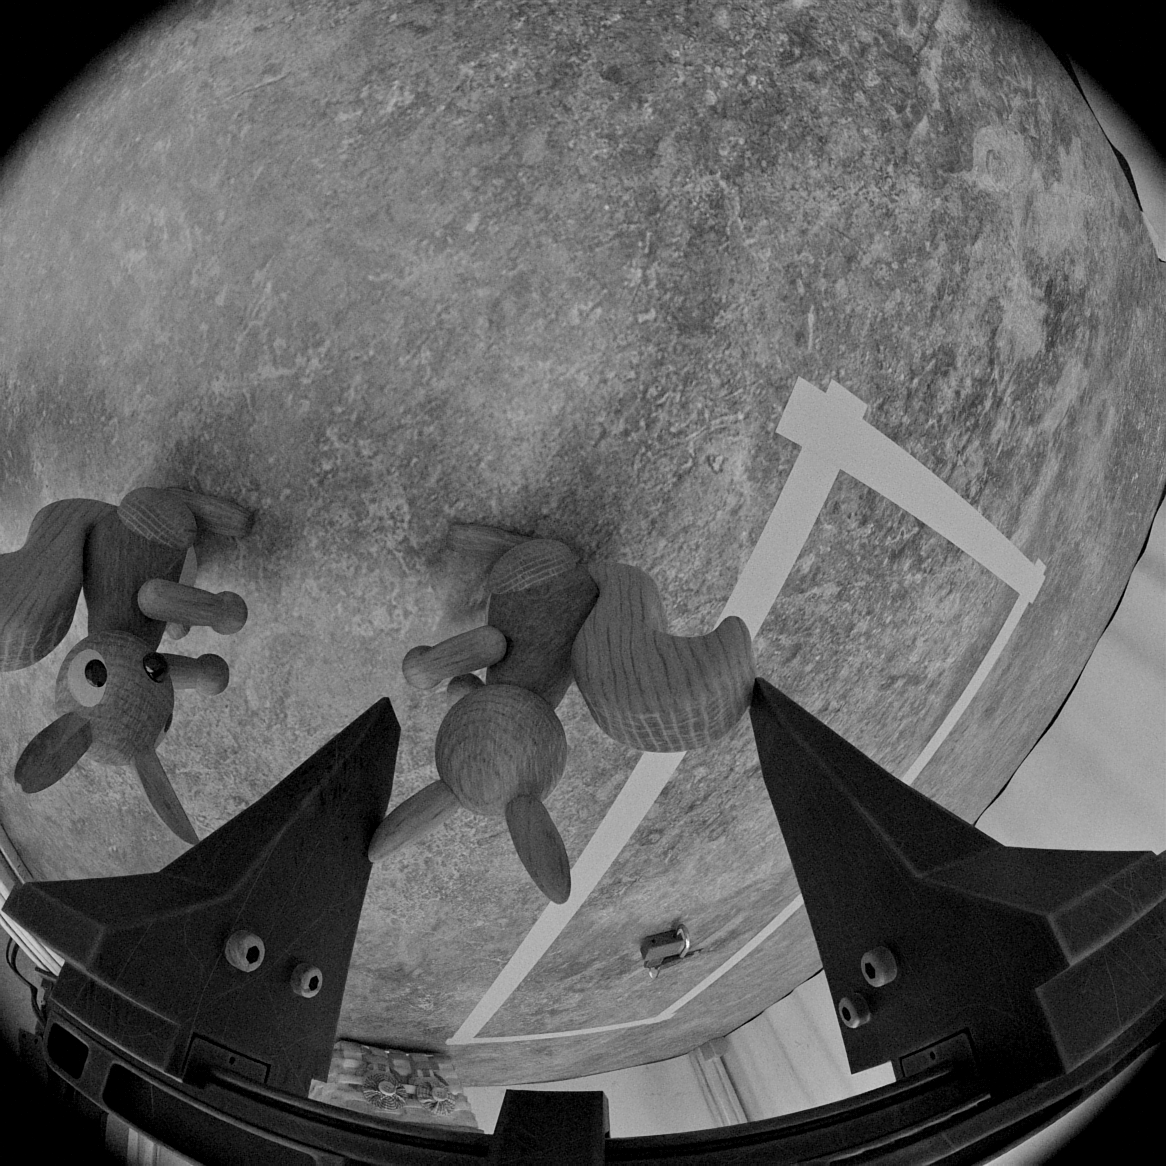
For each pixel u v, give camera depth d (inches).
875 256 5.46
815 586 7.91
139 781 2.84
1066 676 14.22
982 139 4.53
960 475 7.70
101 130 2.24
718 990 18.47
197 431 4.60
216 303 4.02
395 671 6.72
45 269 2.84
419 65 3.27
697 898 12.24
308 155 3.52
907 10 3.14
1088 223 5.54
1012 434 7.62
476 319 4.95
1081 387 7.62
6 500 3.86
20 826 6.02
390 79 3.28
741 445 6.42
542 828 3.46
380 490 5.57
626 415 5.88
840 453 6.83
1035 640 11.63
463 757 3.69
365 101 3.36
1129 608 13.32
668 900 11.84
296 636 6.10
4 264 2.46
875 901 2.19
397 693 6.89
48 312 3.14
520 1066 19.45
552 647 4.86
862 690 9.64
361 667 6.56
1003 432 7.53
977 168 4.83
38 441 3.79
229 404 4.59
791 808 3.26
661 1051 24.43
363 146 3.65
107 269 3.27
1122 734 12.57
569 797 8.77
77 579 3.08
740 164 4.58
